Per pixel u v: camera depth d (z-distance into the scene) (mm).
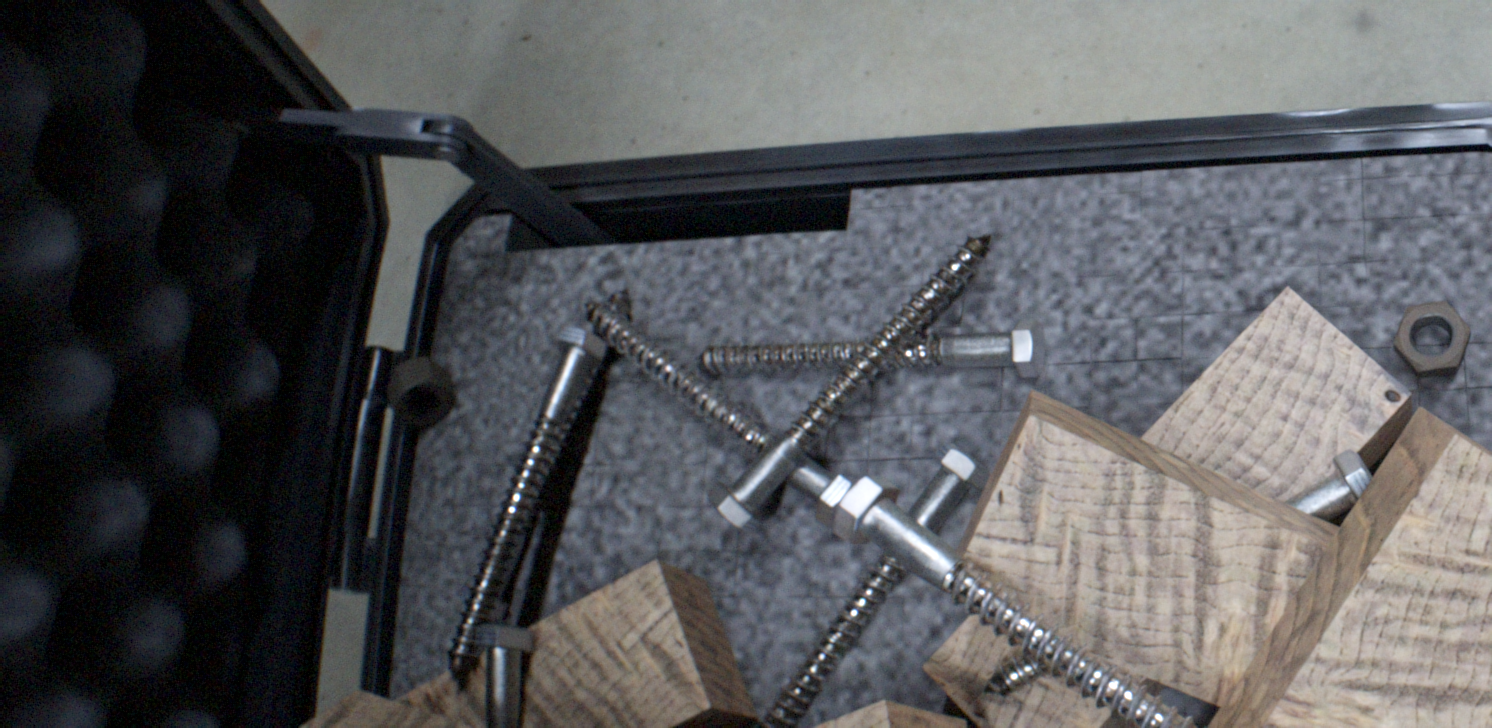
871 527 278
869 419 376
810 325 386
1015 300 389
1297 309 359
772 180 409
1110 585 292
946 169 410
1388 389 352
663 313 388
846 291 390
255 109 324
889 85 517
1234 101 513
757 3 532
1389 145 412
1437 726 283
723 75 520
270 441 346
